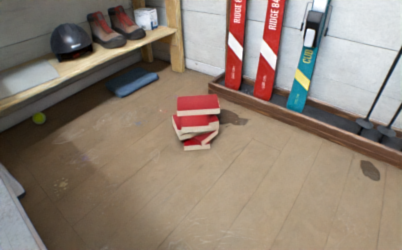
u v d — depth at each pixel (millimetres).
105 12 1336
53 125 1122
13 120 1118
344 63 950
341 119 1042
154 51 1701
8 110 1089
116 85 1337
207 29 1312
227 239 667
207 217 727
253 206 753
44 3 1047
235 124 1088
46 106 1245
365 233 652
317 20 775
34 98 1179
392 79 860
